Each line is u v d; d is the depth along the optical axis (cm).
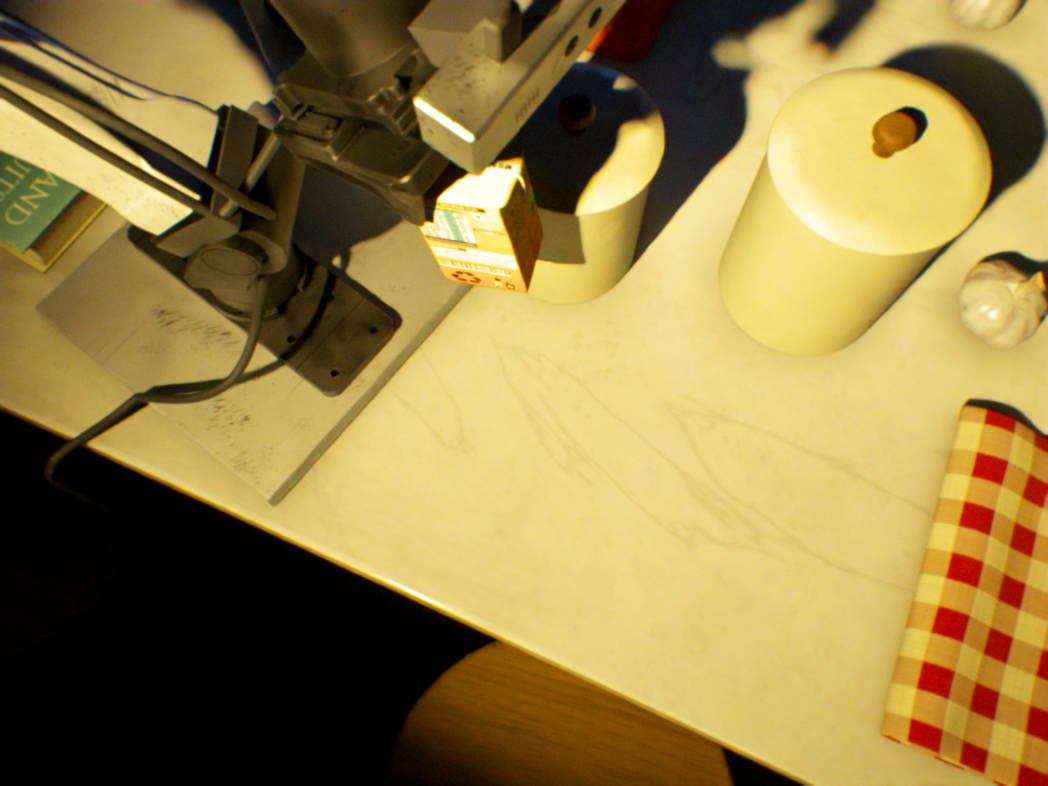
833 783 55.9
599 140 54.8
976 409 62.2
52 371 65.0
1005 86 72.9
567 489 62.0
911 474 62.4
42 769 140.8
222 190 46.0
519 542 60.8
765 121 71.9
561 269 61.4
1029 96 72.6
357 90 34.7
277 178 52.7
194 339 63.8
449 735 82.1
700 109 72.3
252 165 47.2
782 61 73.8
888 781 56.0
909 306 66.6
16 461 90.7
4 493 89.7
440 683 83.7
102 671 145.5
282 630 147.5
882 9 75.5
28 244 64.6
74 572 87.1
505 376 64.8
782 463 62.6
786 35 74.7
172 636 147.3
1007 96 72.6
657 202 69.5
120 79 47.6
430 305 64.6
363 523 61.3
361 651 146.4
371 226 66.8
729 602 59.5
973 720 56.2
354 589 149.7
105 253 66.0
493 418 63.8
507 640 59.4
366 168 36.0
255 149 52.3
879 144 50.0
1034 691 57.1
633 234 61.4
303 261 63.7
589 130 55.1
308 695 144.2
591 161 54.4
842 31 74.8
